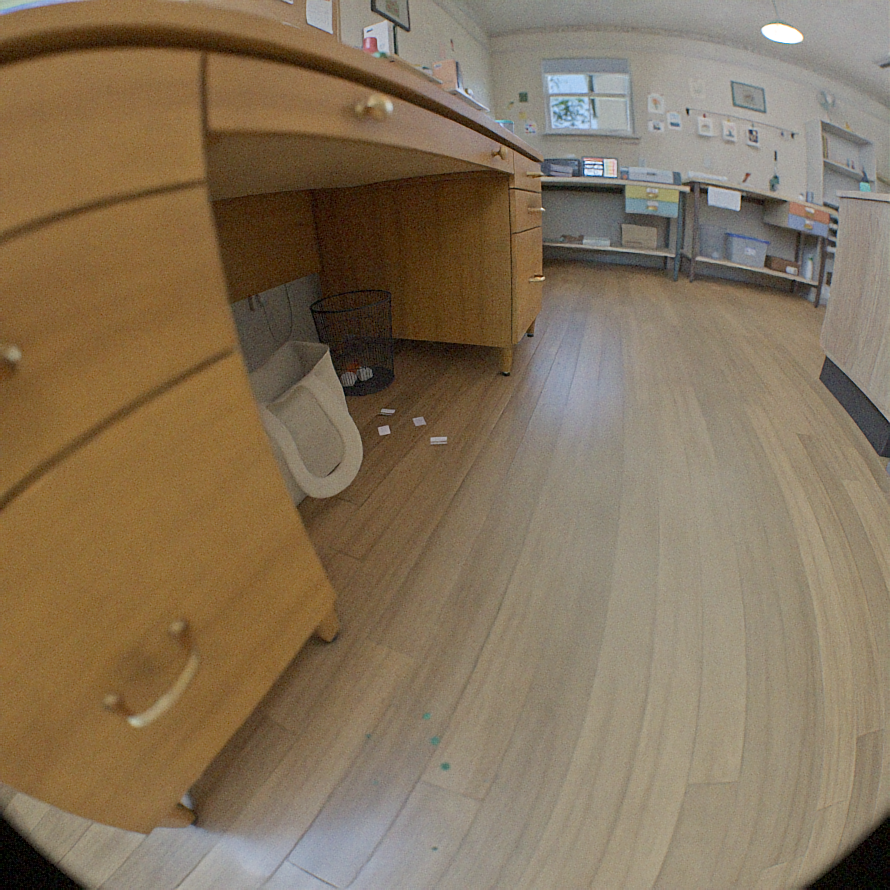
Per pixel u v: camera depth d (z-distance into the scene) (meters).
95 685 0.129
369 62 0.301
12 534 0.101
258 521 0.301
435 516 0.712
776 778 0.153
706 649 0.386
